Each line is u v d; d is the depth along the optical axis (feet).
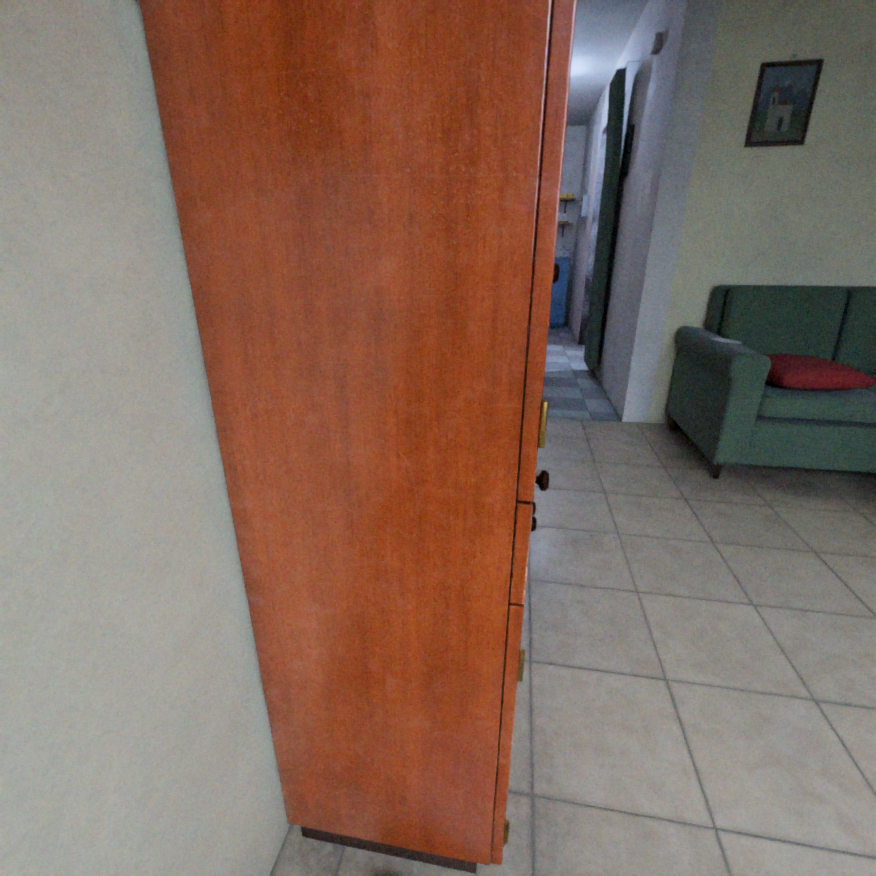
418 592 1.912
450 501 1.734
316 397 1.676
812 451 6.744
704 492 6.826
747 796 3.021
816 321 7.602
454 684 2.061
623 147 11.426
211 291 1.600
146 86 1.454
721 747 3.319
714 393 7.090
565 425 9.443
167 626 1.700
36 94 1.135
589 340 12.903
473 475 1.679
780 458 6.857
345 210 1.432
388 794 2.417
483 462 1.654
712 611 4.571
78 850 1.390
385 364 1.587
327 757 2.394
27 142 1.122
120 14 1.348
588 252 16.400
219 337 1.657
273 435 1.763
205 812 2.002
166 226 1.572
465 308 1.475
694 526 5.983
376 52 1.273
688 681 3.829
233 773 2.200
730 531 5.876
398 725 2.217
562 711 3.578
